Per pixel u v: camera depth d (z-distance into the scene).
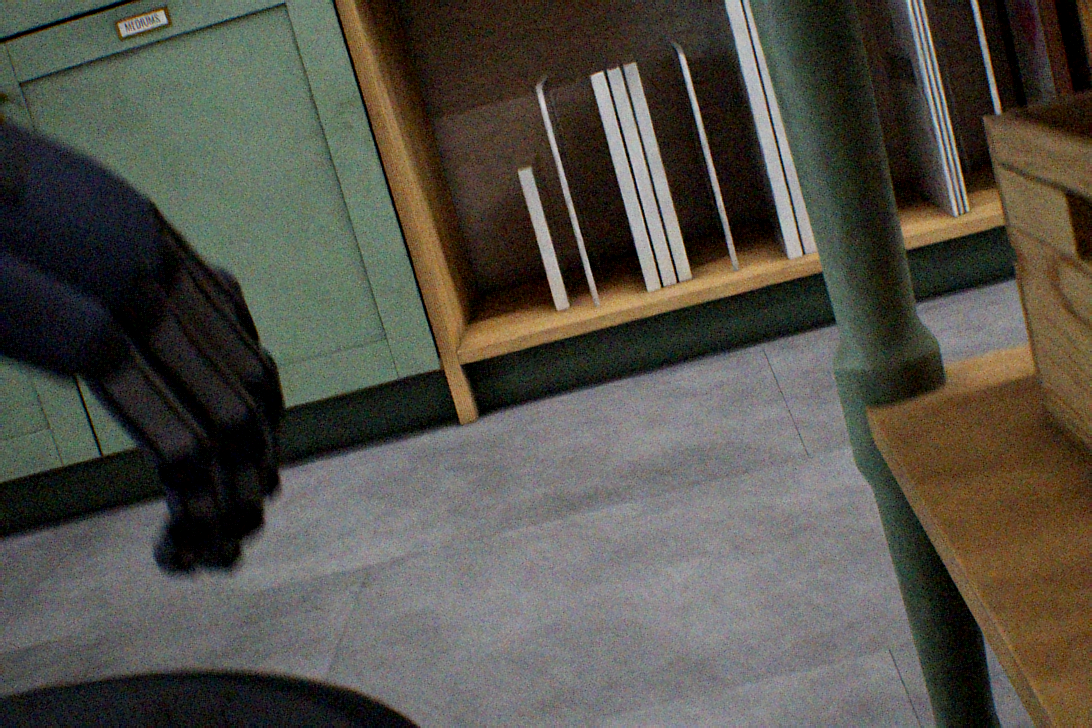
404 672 1.306
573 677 1.208
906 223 2.055
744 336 2.065
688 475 1.606
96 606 1.711
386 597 1.495
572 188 2.366
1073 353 0.656
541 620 1.337
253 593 1.612
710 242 2.303
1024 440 0.718
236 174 1.961
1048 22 1.979
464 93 2.335
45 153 0.361
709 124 2.337
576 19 2.304
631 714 1.120
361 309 2.000
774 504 1.457
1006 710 0.980
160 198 1.971
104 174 0.375
